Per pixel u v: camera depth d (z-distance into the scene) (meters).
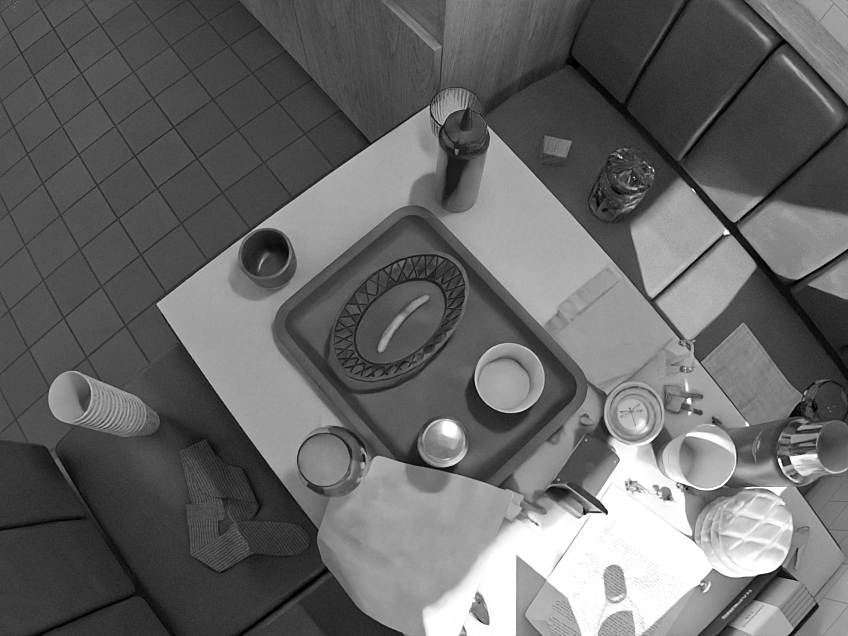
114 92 1.910
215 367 0.949
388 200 1.016
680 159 1.329
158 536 1.159
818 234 1.095
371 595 0.874
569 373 0.936
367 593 0.876
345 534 0.867
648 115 1.308
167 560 1.150
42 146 1.864
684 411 0.943
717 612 0.870
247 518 1.166
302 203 1.013
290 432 0.929
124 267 1.768
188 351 0.955
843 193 0.994
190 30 1.968
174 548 1.153
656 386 0.952
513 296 0.982
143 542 1.159
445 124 0.814
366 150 1.036
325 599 1.138
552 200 1.020
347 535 0.866
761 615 0.802
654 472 0.921
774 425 0.747
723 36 1.013
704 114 1.165
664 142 1.323
